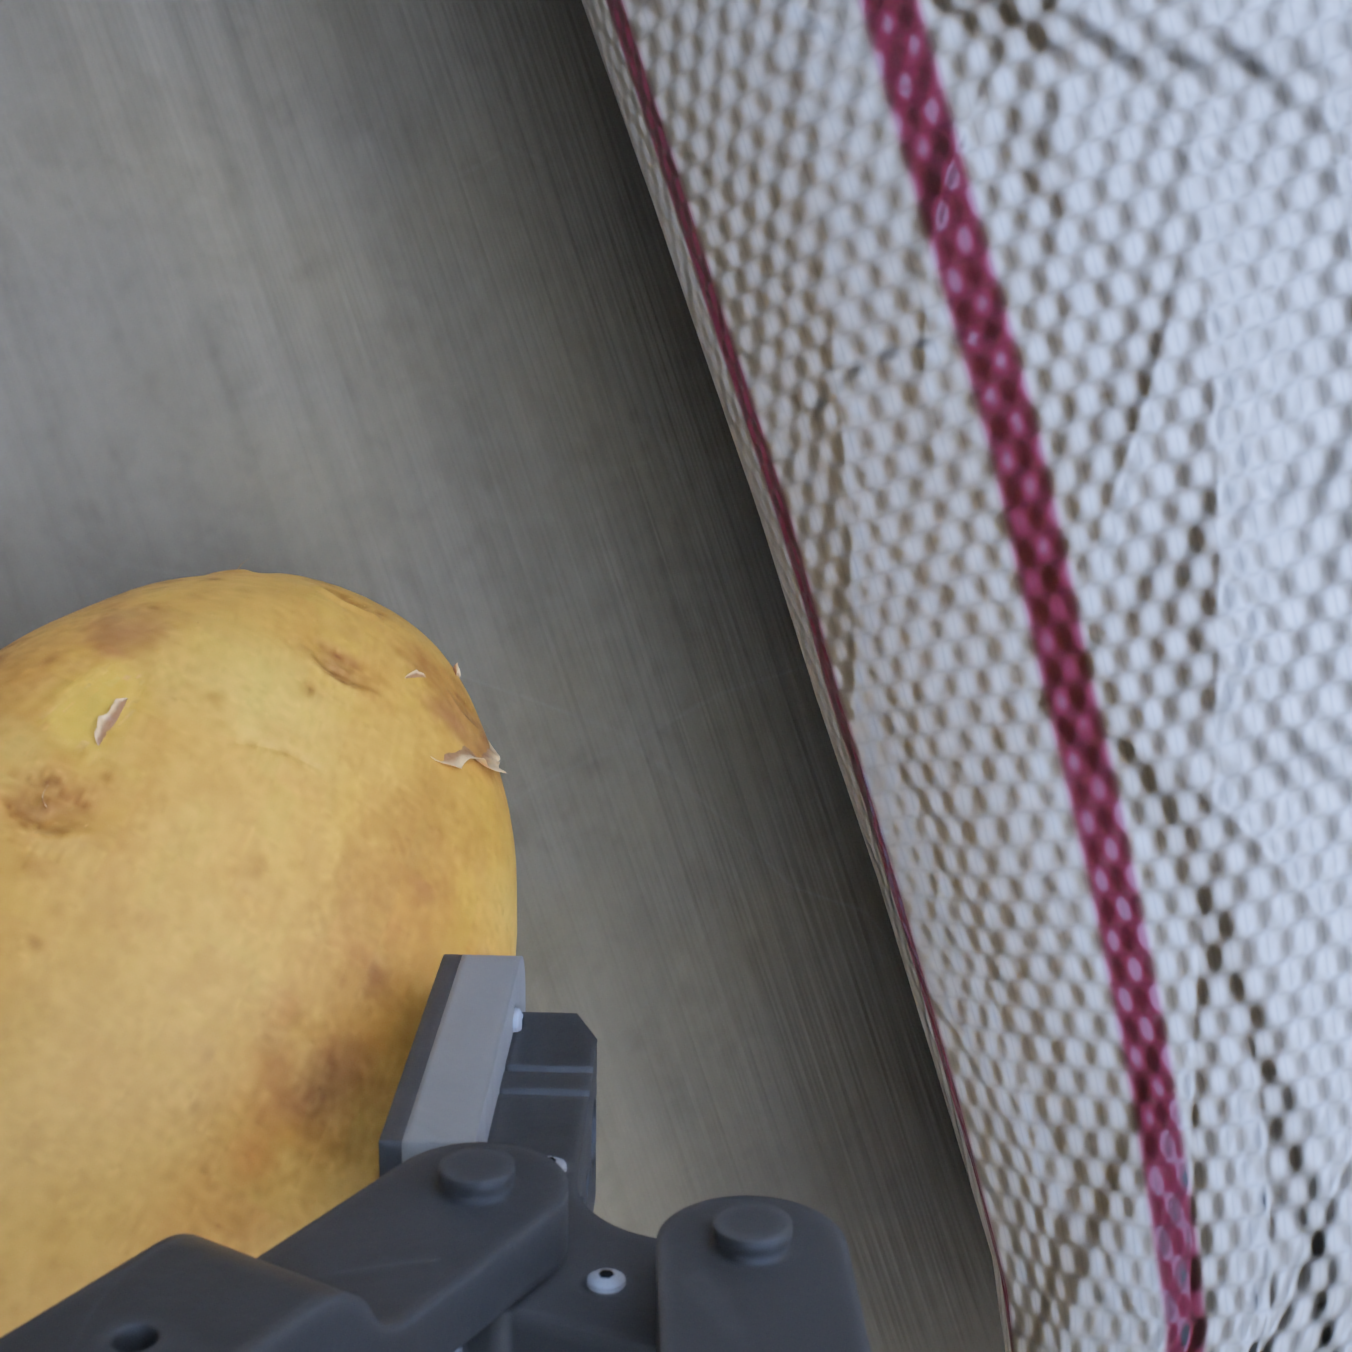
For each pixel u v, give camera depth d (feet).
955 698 0.645
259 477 0.778
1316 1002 0.599
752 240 0.666
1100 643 0.601
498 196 0.845
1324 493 0.572
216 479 0.769
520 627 0.832
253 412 0.779
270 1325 0.357
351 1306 0.372
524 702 0.829
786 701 0.898
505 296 0.842
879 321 0.626
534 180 0.855
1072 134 0.570
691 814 0.867
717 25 0.645
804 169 0.632
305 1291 0.368
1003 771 0.636
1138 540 0.588
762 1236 0.411
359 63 0.817
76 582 0.737
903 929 0.717
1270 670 0.582
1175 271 0.570
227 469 0.772
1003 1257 0.699
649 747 0.859
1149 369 0.579
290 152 0.797
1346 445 0.570
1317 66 0.552
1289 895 0.594
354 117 0.813
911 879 0.694
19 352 0.734
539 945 0.823
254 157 0.789
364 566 0.798
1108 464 0.589
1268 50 0.553
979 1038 0.680
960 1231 0.922
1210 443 0.578
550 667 0.837
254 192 0.788
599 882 0.840
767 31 0.626
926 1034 0.733
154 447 0.757
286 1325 0.357
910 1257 0.906
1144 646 0.593
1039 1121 0.661
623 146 0.880
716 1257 0.412
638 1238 0.450
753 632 0.892
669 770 0.863
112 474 0.748
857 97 0.604
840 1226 0.888
